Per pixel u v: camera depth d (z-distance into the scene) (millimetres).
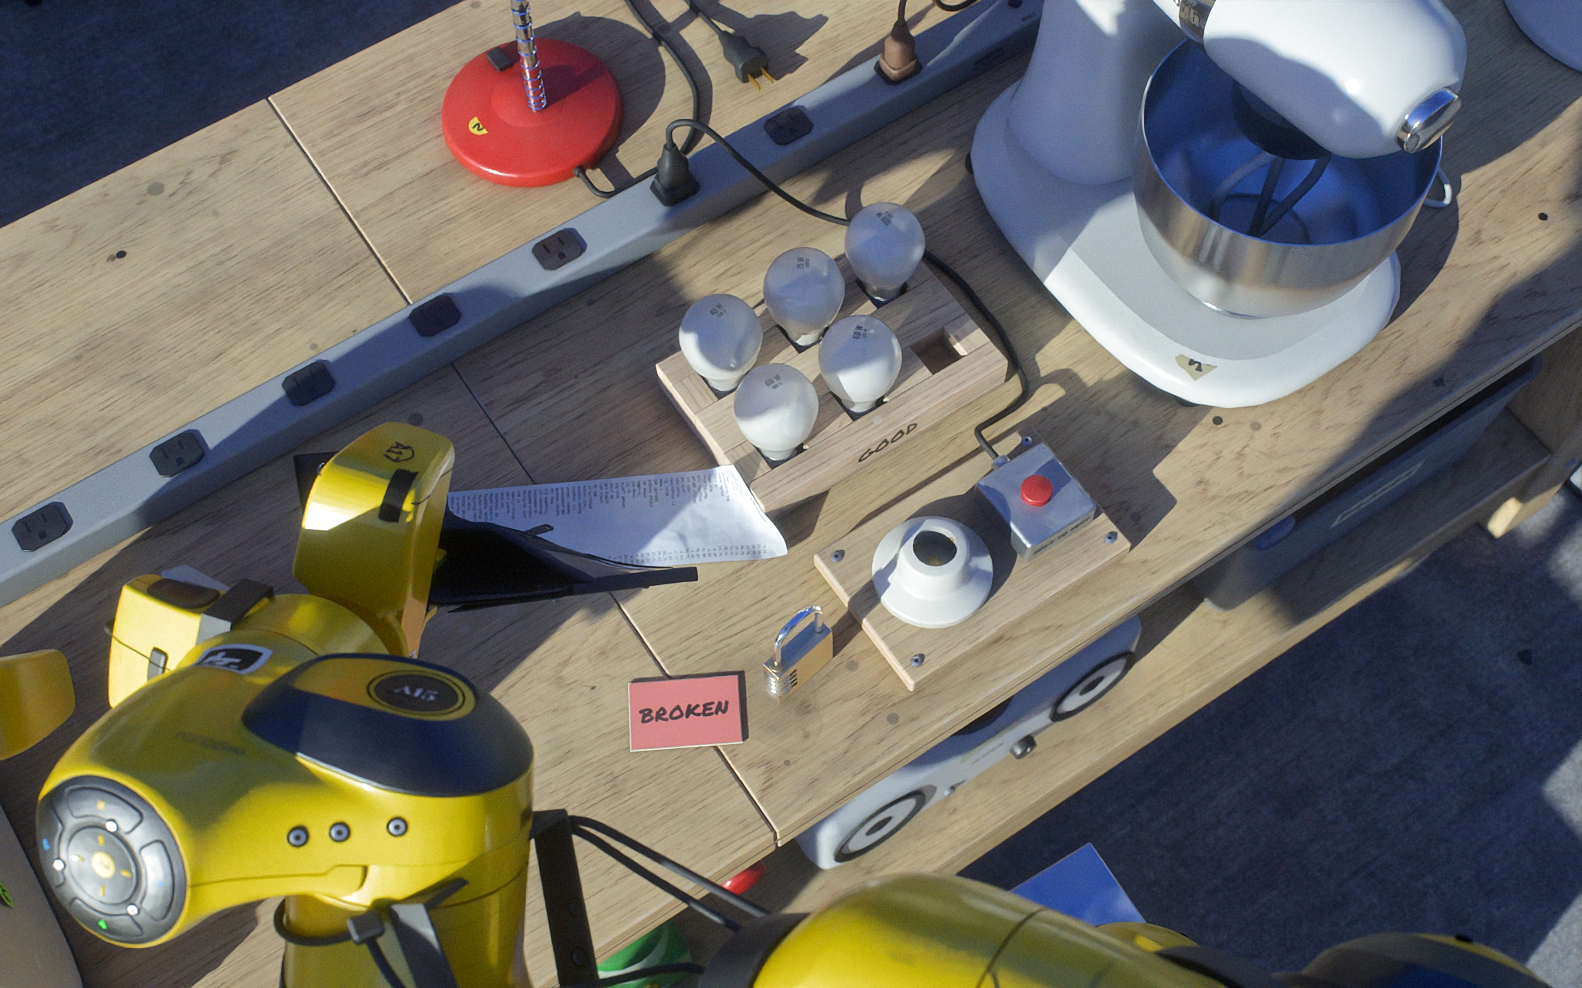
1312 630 2050
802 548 1290
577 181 1443
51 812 666
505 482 1319
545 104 1437
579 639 1261
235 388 1360
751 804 1204
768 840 1198
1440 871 2046
